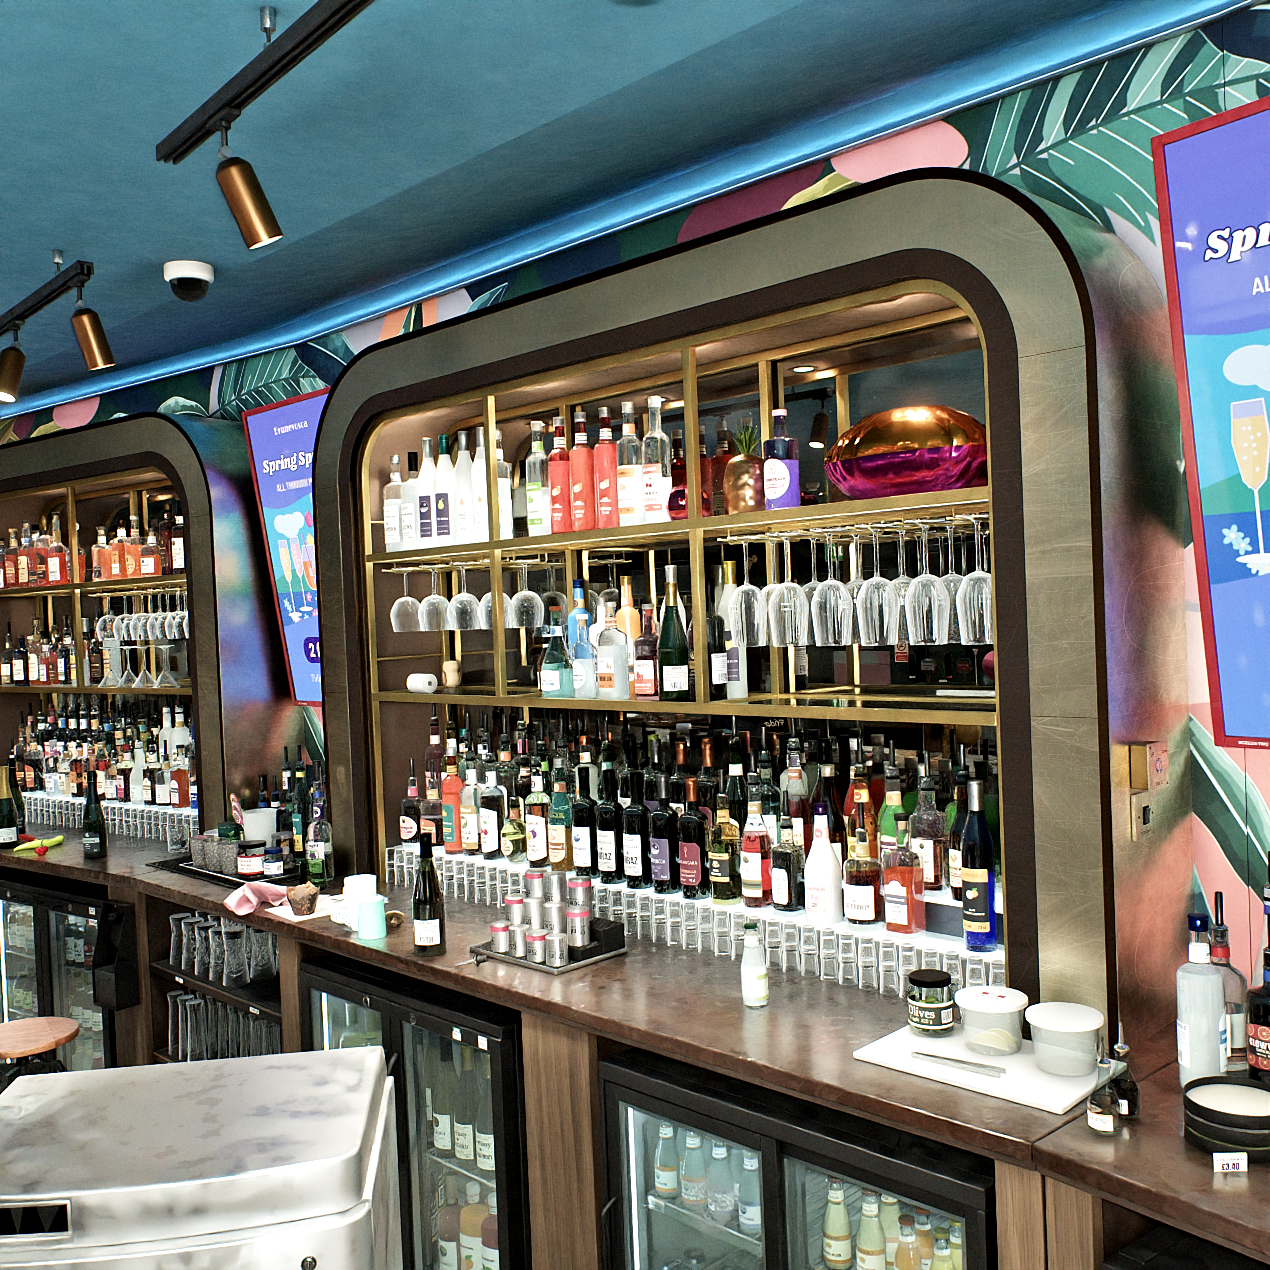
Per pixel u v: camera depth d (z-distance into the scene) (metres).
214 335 4.165
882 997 2.576
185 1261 1.936
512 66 1.986
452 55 1.938
